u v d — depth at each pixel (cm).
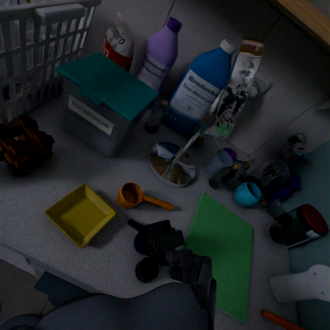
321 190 55.1
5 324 63.9
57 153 38.7
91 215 34.4
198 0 48.4
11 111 38.7
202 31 52.7
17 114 37.5
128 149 48.2
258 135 68.5
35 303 87.8
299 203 59.5
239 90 27.1
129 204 36.5
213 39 53.2
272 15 46.2
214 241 43.0
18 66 37.5
